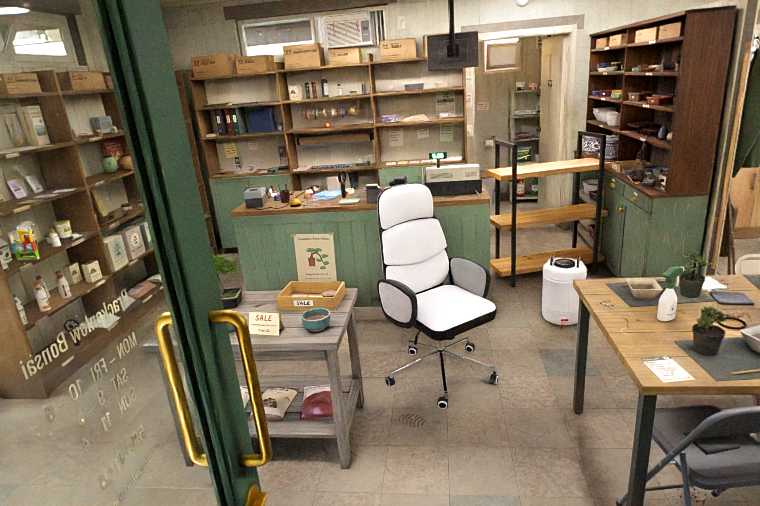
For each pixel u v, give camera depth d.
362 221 3.607
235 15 5.123
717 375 1.645
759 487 2.113
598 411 2.650
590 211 4.217
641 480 1.800
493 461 2.375
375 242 3.652
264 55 4.934
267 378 2.847
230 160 5.630
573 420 2.600
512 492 2.193
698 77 3.057
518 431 2.555
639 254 3.583
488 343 3.394
